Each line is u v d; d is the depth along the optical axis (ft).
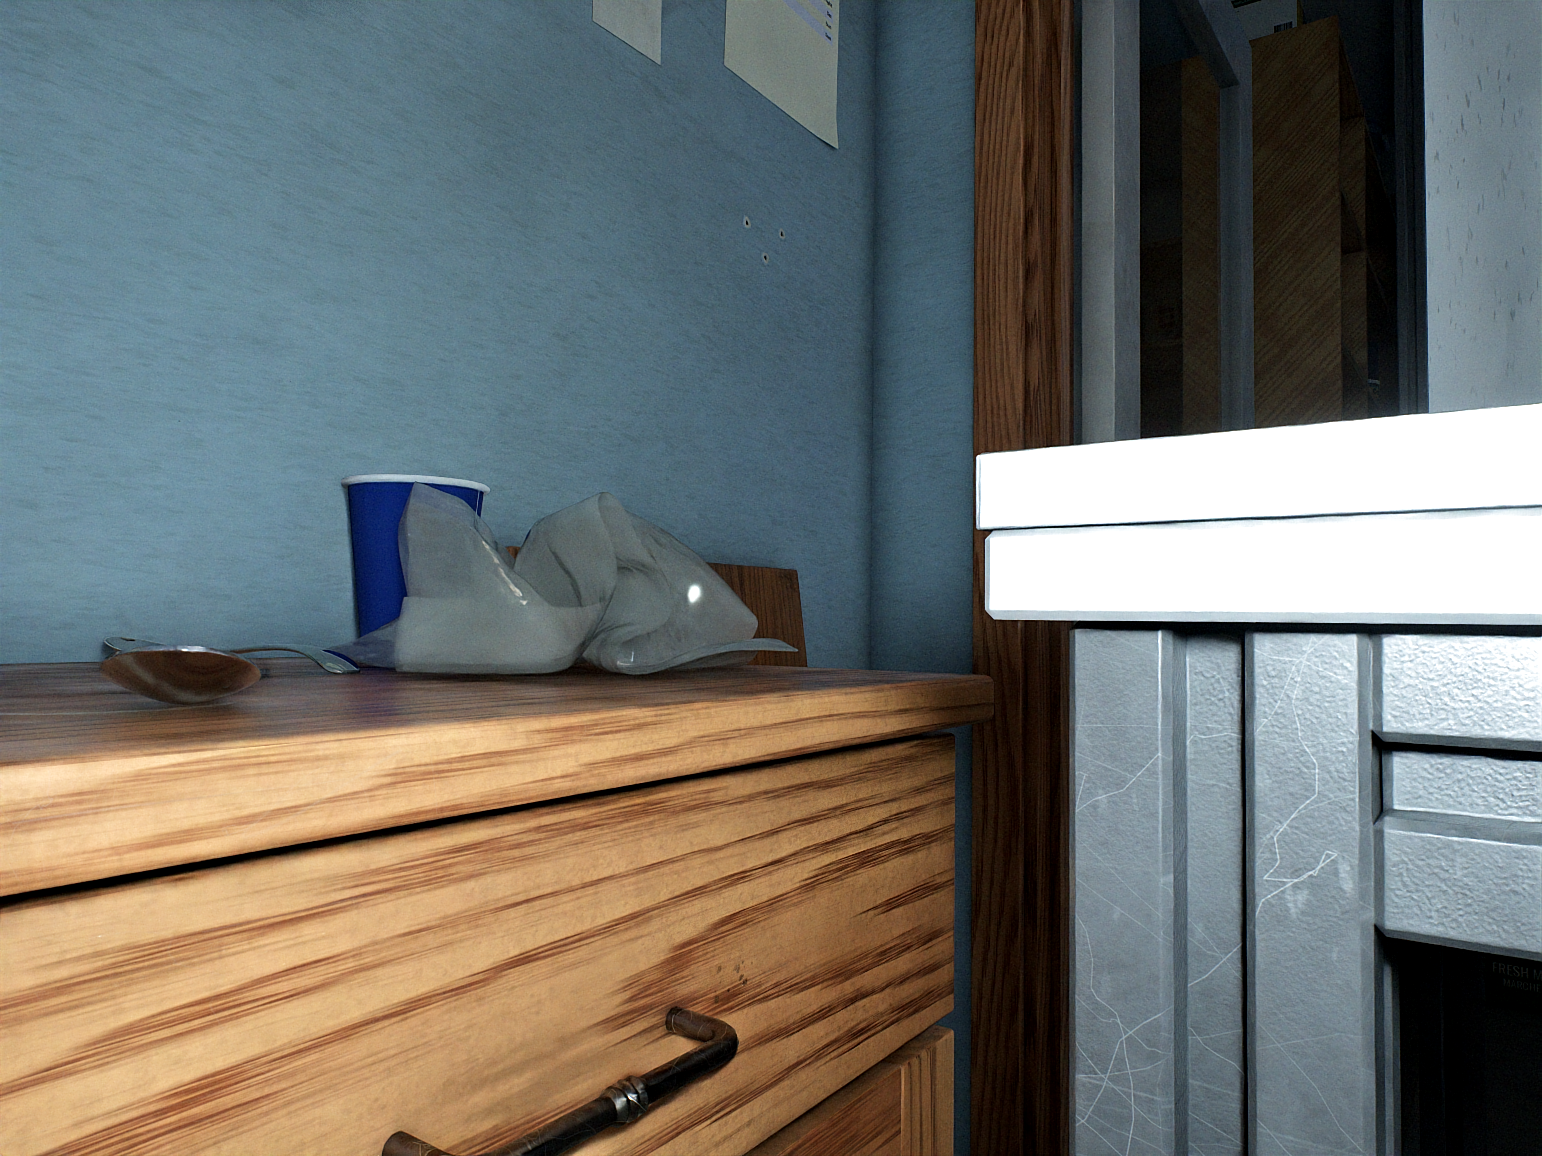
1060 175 4.034
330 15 2.342
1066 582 0.500
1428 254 2.793
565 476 2.906
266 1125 0.783
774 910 1.325
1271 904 0.472
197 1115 0.743
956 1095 3.980
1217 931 0.514
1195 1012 0.518
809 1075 1.385
